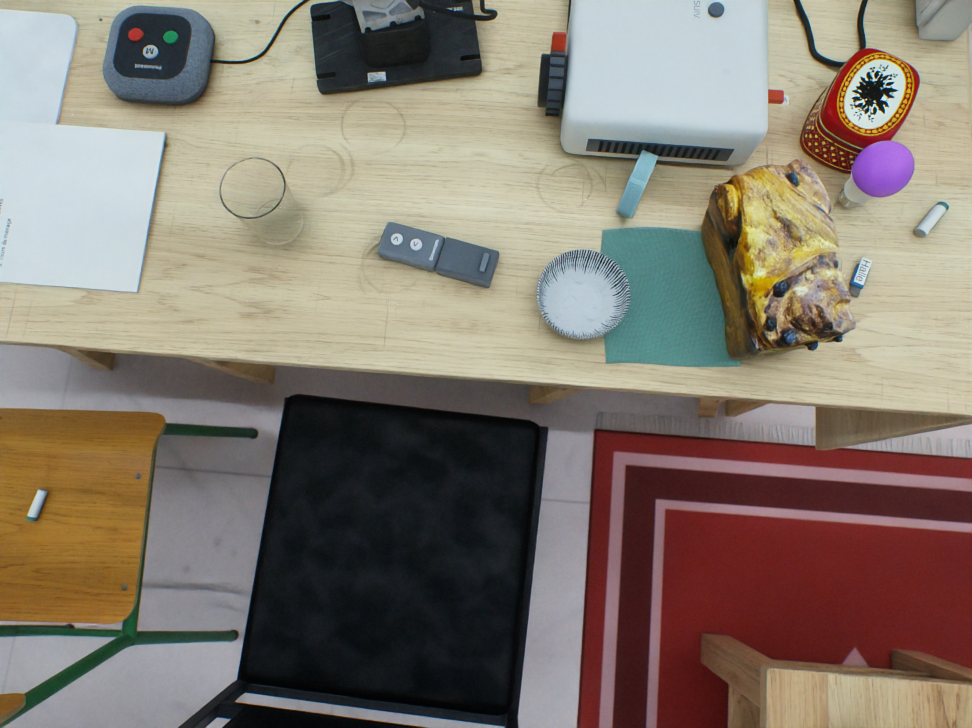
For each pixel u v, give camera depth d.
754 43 0.769
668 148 0.792
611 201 0.839
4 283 0.830
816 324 0.668
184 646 1.450
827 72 0.869
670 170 0.846
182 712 1.425
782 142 0.852
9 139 0.855
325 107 0.869
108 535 1.055
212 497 1.510
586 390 1.544
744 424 1.525
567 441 1.523
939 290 0.812
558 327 0.794
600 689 1.418
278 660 0.997
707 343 0.803
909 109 0.780
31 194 0.843
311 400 1.077
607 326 0.790
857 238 0.826
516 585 1.016
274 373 1.560
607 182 0.844
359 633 1.003
